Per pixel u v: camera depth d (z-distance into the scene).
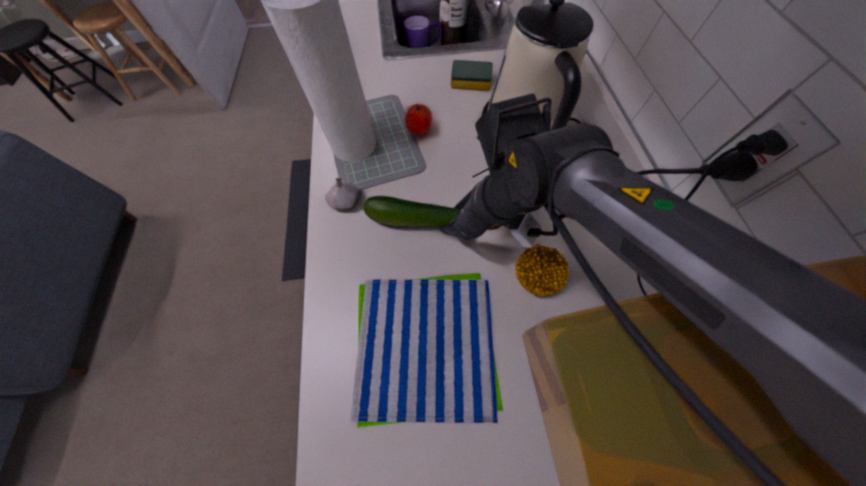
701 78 0.397
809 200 0.303
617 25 0.534
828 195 0.287
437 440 0.400
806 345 0.109
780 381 0.117
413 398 0.420
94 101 2.014
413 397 0.421
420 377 0.432
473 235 0.402
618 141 0.542
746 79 0.344
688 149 0.431
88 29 1.625
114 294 1.421
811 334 0.109
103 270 1.361
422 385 0.427
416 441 0.400
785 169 0.320
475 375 0.433
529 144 0.240
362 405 0.417
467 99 0.685
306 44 0.391
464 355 0.445
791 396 0.115
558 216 0.250
